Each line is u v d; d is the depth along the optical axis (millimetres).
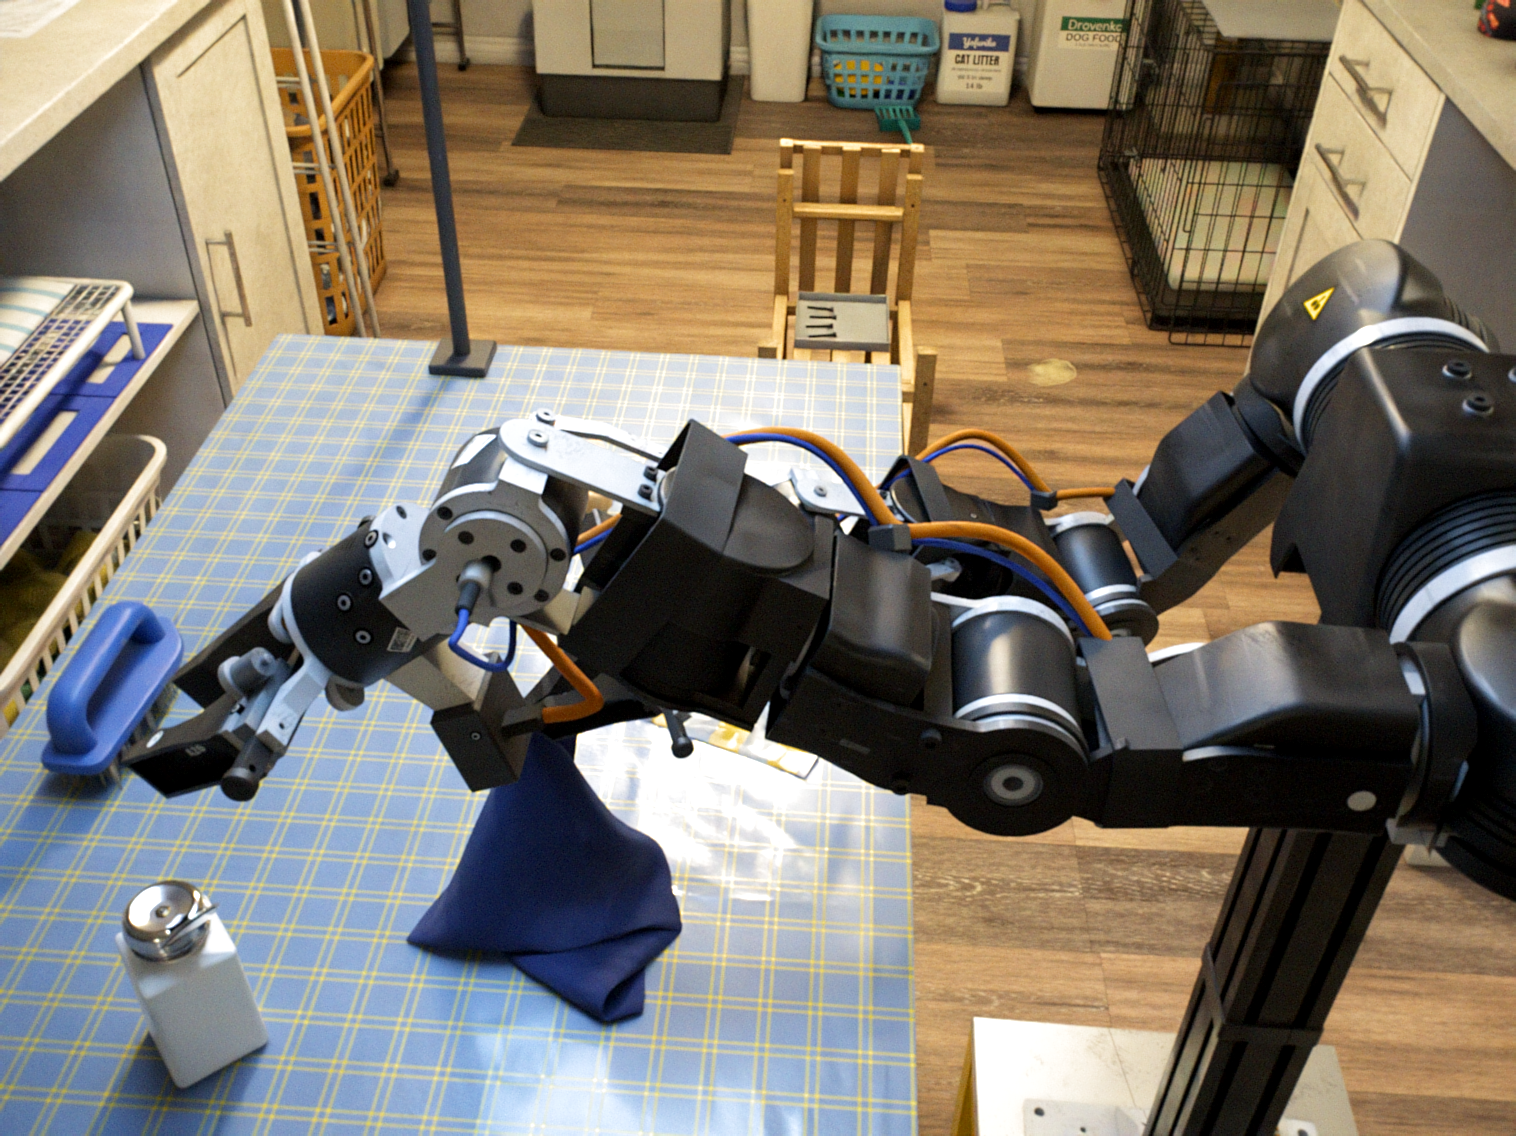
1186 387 3039
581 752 1062
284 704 542
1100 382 3048
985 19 4152
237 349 2399
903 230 2601
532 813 886
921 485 838
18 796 1017
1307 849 791
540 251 3484
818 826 1010
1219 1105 963
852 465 587
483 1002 891
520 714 596
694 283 3368
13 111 1704
